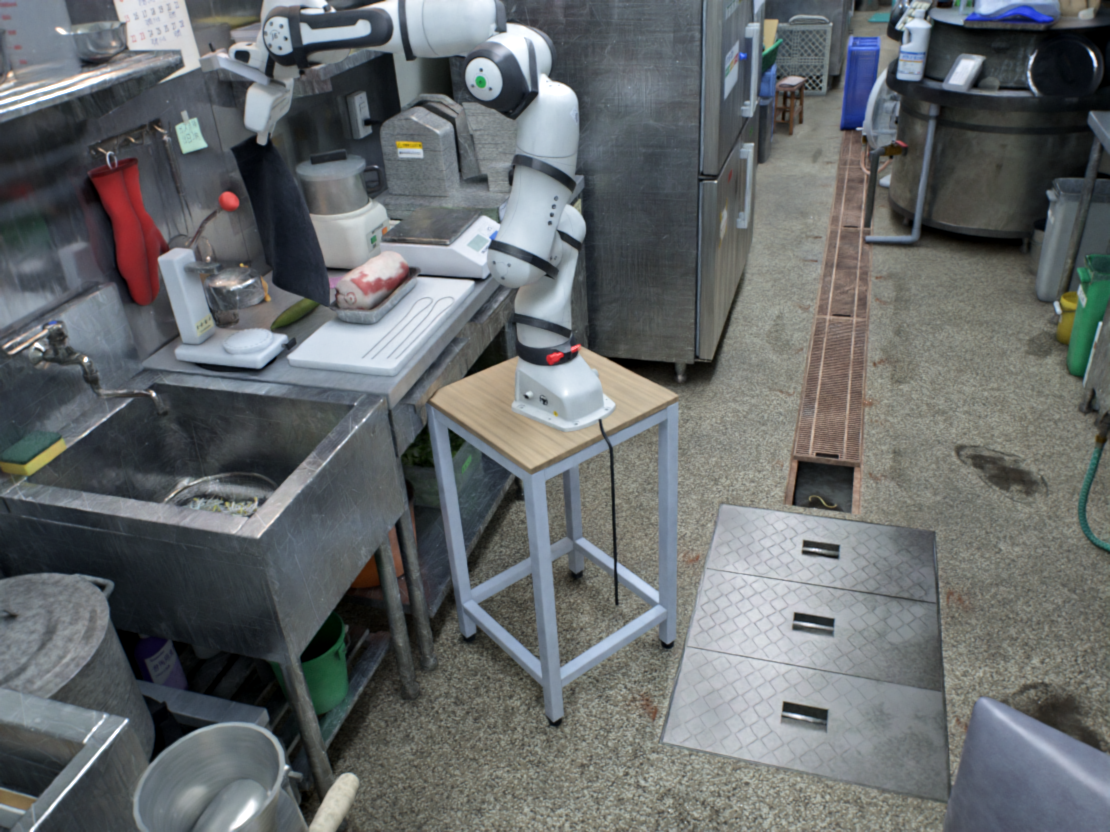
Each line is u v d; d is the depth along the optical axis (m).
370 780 1.986
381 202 2.839
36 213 1.699
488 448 1.818
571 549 2.435
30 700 0.859
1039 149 3.900
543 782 1.955
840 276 4.119
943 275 4.051
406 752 2.043
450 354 2.049
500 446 1.777
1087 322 3.132
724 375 3.407
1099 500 2.650
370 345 1.945
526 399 1.882
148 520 1.493
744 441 3.023
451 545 2.156
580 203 2.972
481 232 2.326
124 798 0.837
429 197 2.636
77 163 1.777
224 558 1.484
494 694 2.170
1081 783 1.084
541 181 1.631
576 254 1.792
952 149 4.072
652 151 2.919
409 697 2.164
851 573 2.450
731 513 2.703
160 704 1.615
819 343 3.587
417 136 2.556
